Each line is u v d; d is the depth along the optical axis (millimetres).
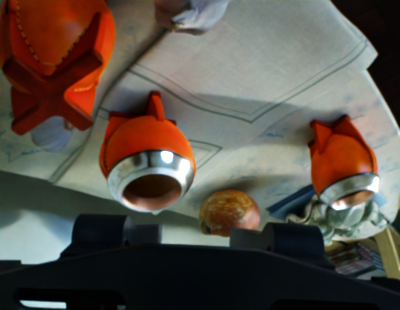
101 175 441
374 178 369
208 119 370
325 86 331
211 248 81
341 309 104
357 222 577
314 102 359
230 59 285
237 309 88
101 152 304
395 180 577
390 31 1023
